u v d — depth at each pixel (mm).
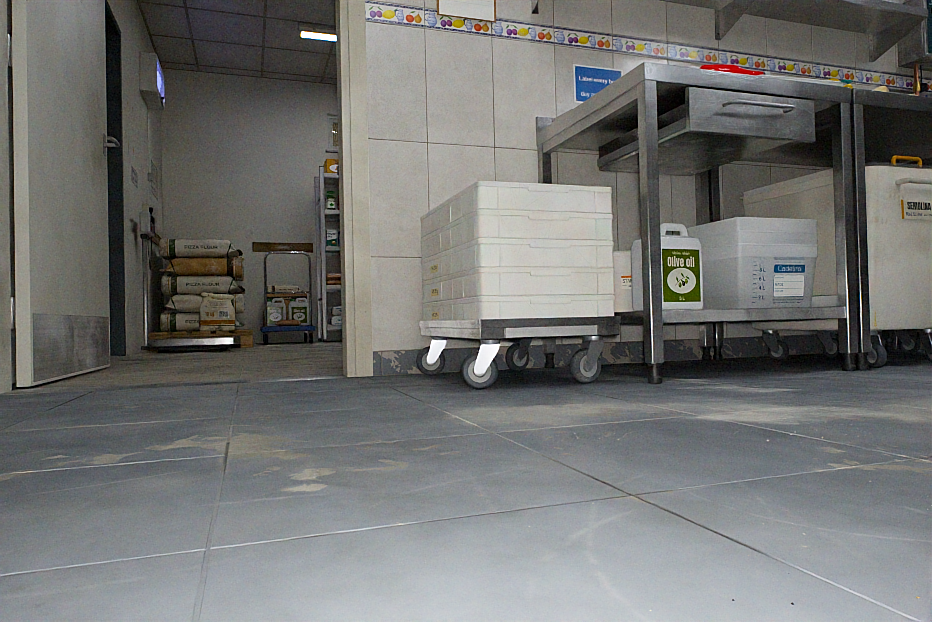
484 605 419
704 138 1931
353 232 2187
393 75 2257
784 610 401
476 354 1709
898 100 2059
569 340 2456
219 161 6473
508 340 2375
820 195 2214
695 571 466
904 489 665
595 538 540
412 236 2267
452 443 972
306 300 6263
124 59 4454
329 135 6911
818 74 2887
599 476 750
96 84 2848
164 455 932
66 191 2405
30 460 918
